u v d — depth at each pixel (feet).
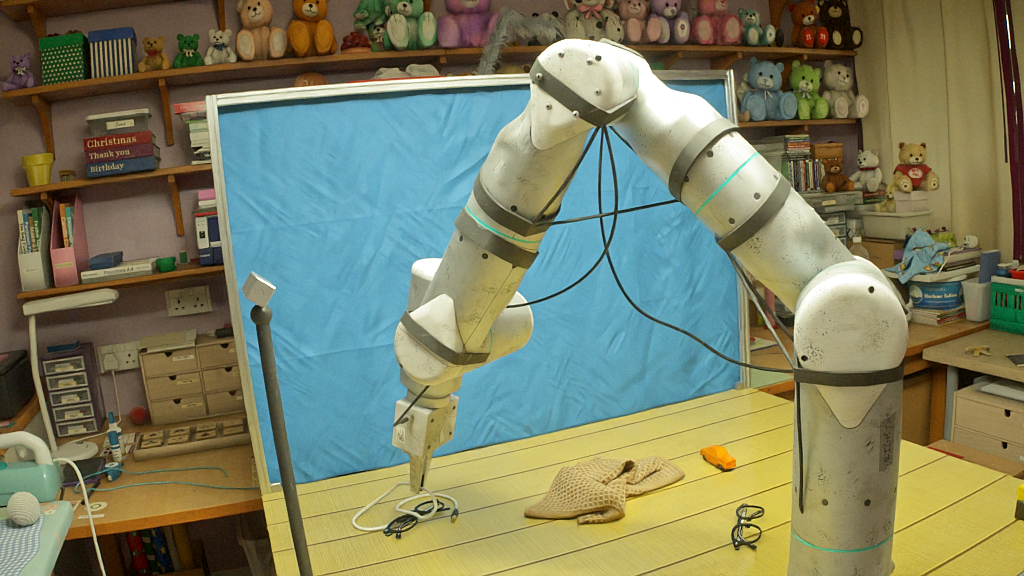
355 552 3.820
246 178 4.516
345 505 4.432
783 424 5.054
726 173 2.709
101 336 7.582
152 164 6.845
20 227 6.565
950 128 8.545
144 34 7.392
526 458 4.970
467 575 3.510
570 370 5.439
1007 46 7.652
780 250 2.678
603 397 5.569
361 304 4.841
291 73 7.904
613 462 4.424
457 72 8.664
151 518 5.058
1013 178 7.938
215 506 5.221
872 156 9.664
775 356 7.845
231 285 4.472
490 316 3.160
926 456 4.160
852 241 9.614
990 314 8.005
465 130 4.974
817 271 2.701
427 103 4.850
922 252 8.190
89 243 7.439
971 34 8.166
